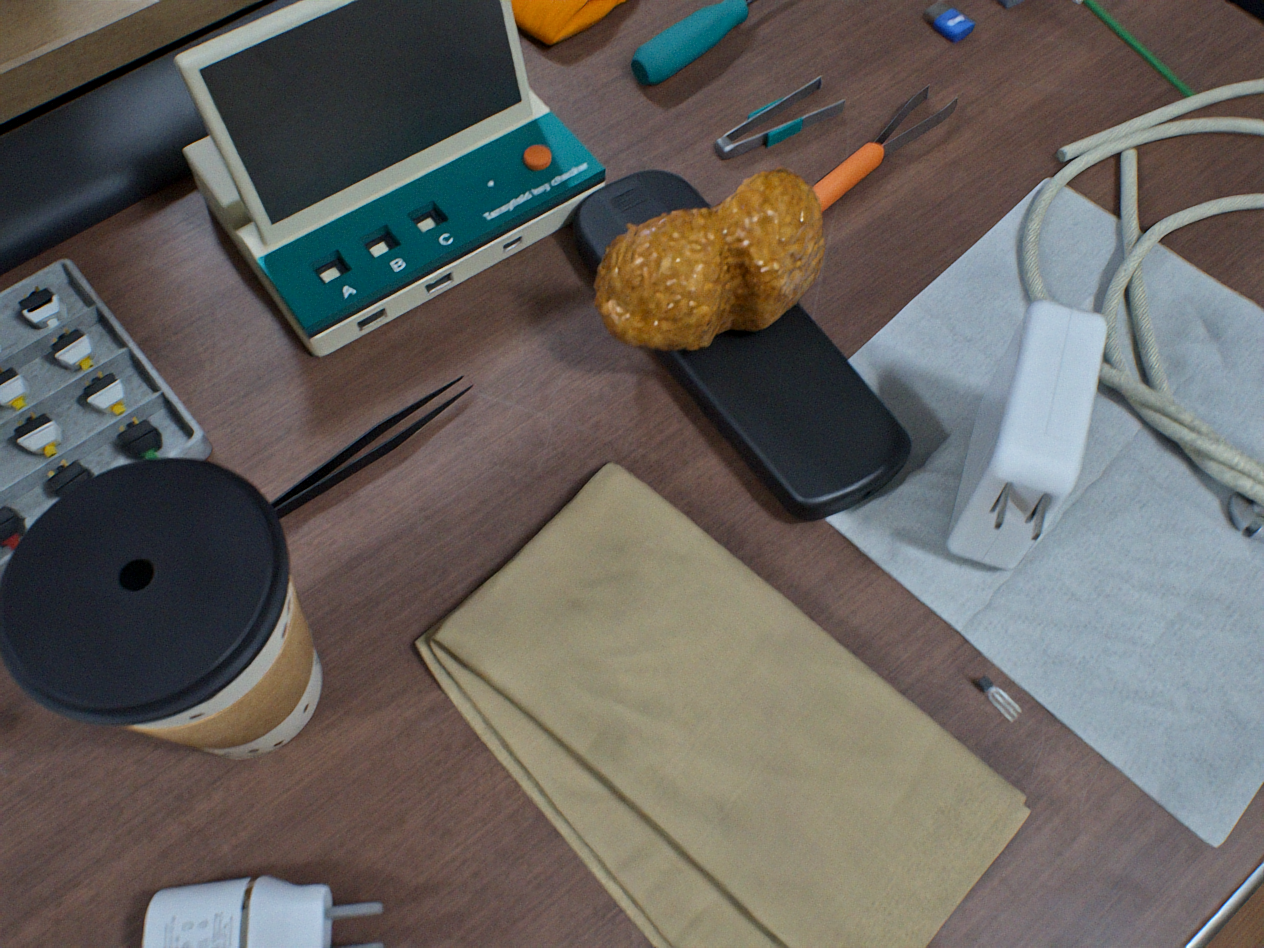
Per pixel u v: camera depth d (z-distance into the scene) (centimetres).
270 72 43.1
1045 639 41.9
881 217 52.1
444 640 40.1
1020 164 53.8
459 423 46.5
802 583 43.1
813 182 53.2
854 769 38.5
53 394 45.6
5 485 43.5
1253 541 43.8
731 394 44.8
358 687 41.0
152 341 48.5
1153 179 53.4
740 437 44.1
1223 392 47.3
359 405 47.0
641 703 39.9
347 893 37.5
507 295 49.8
